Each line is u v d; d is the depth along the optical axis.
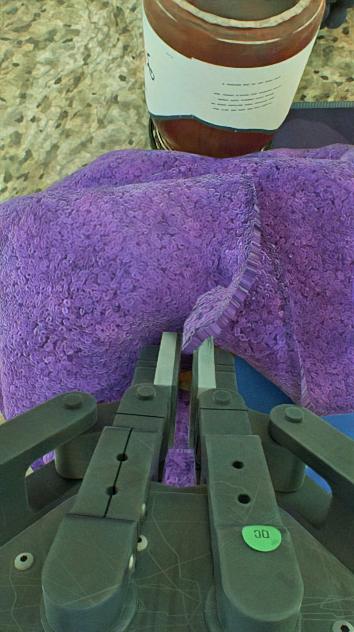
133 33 0.245
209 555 0.079
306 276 0.184
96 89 0.231
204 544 0.081
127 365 0.157
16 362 0.152
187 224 0.160
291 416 0.114
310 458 0.105
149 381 0.137
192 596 0.072
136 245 0.153
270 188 0.174
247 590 0.065
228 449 0.096
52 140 0.220
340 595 0.073
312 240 0.179
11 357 0.153
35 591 0.071
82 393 0.121
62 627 0.063
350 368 0.184
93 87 0.232
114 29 0.245
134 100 0.230
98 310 0.148
